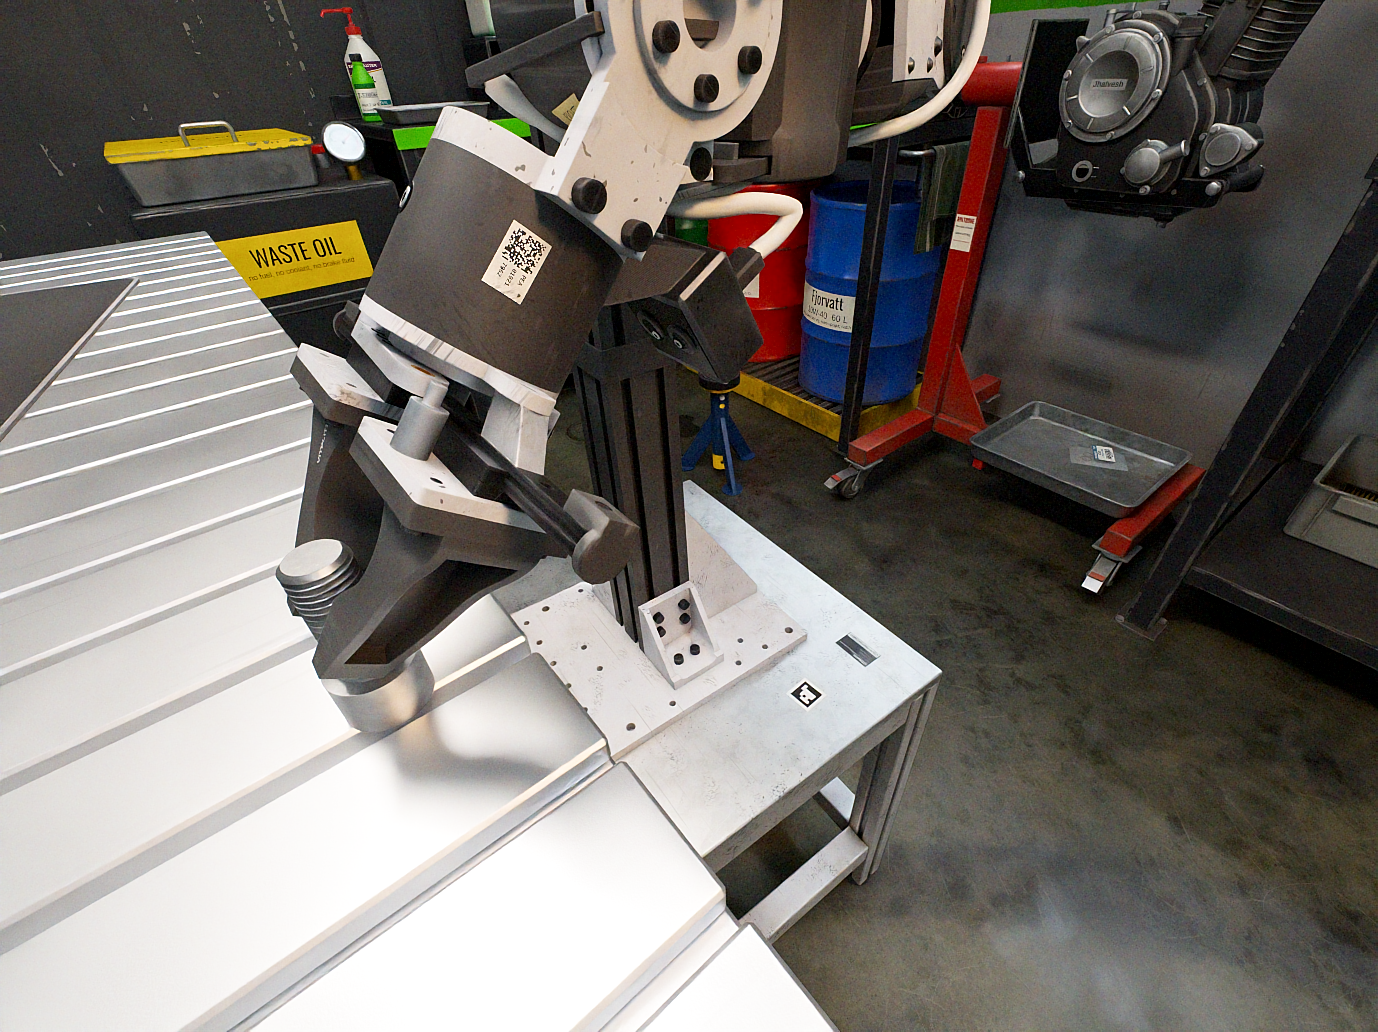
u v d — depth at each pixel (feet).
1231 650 3.906
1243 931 2.684
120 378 1.490
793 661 2.031
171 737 0.667
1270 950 2.624
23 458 1.185
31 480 1.118
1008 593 4.387
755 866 2.976
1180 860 2.924
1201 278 4.684
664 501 1.738
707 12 0.474
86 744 0.676
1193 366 4.951
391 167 6.414
